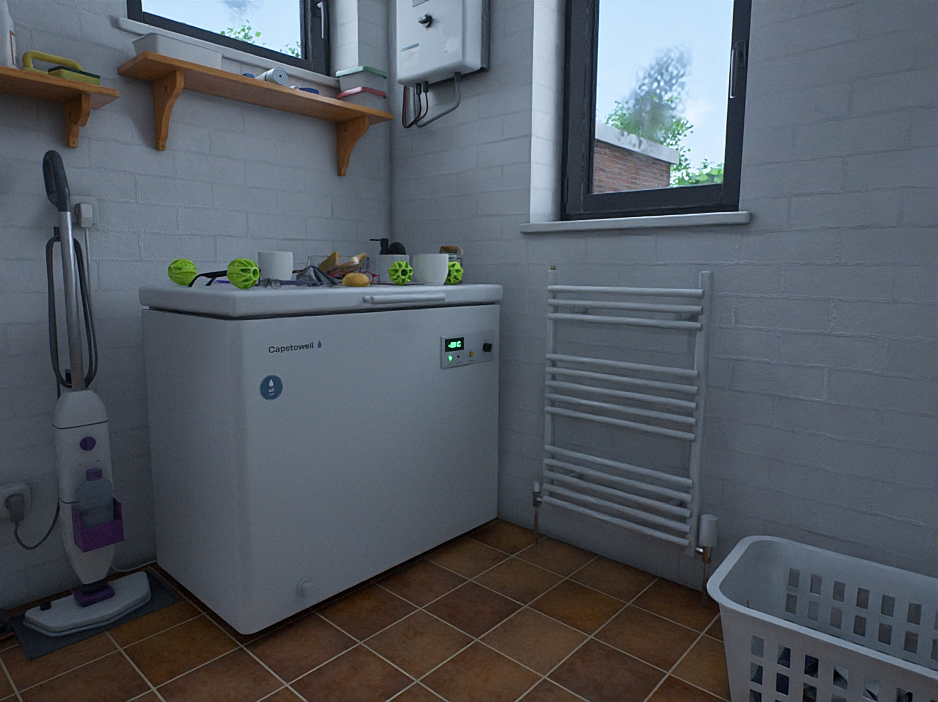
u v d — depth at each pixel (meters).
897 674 0.989
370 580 1.740
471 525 1.983
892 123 1.305
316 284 1.648
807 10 1.392
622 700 1.263
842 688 1.154
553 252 1.918
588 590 1.693
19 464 1.572
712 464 1.637
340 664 1.371
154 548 1.848
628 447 1.803
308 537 1.505
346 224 2.271
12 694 1.268
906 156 1.294
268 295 1.360
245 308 1.321
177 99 1.782
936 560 1.322
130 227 1.718
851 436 1.410
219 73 1.669
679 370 1.576
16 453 1.565
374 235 2.375
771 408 1.523
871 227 1.347
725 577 1.245
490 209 2.076
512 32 1.949
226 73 1.684
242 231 1.968
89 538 1.456
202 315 1.453
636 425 1.672
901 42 1.282
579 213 2.019
